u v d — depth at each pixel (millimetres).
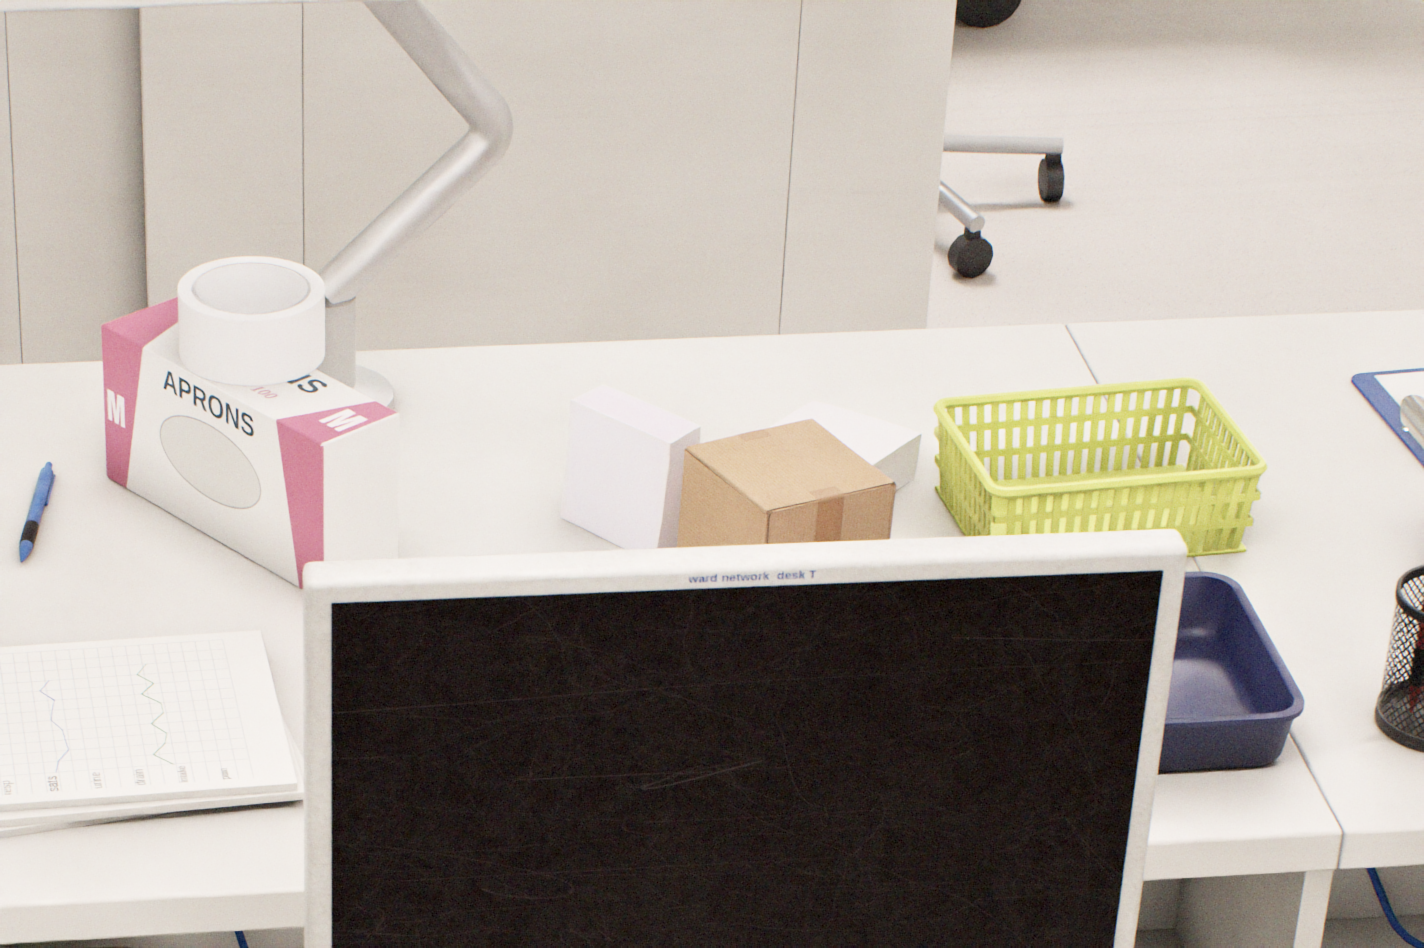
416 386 3028
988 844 2349
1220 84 6203
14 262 4461
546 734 2272
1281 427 3004
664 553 2233
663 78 4385
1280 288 5620
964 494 2842
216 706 2615
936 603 2252
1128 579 2258
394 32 2860
